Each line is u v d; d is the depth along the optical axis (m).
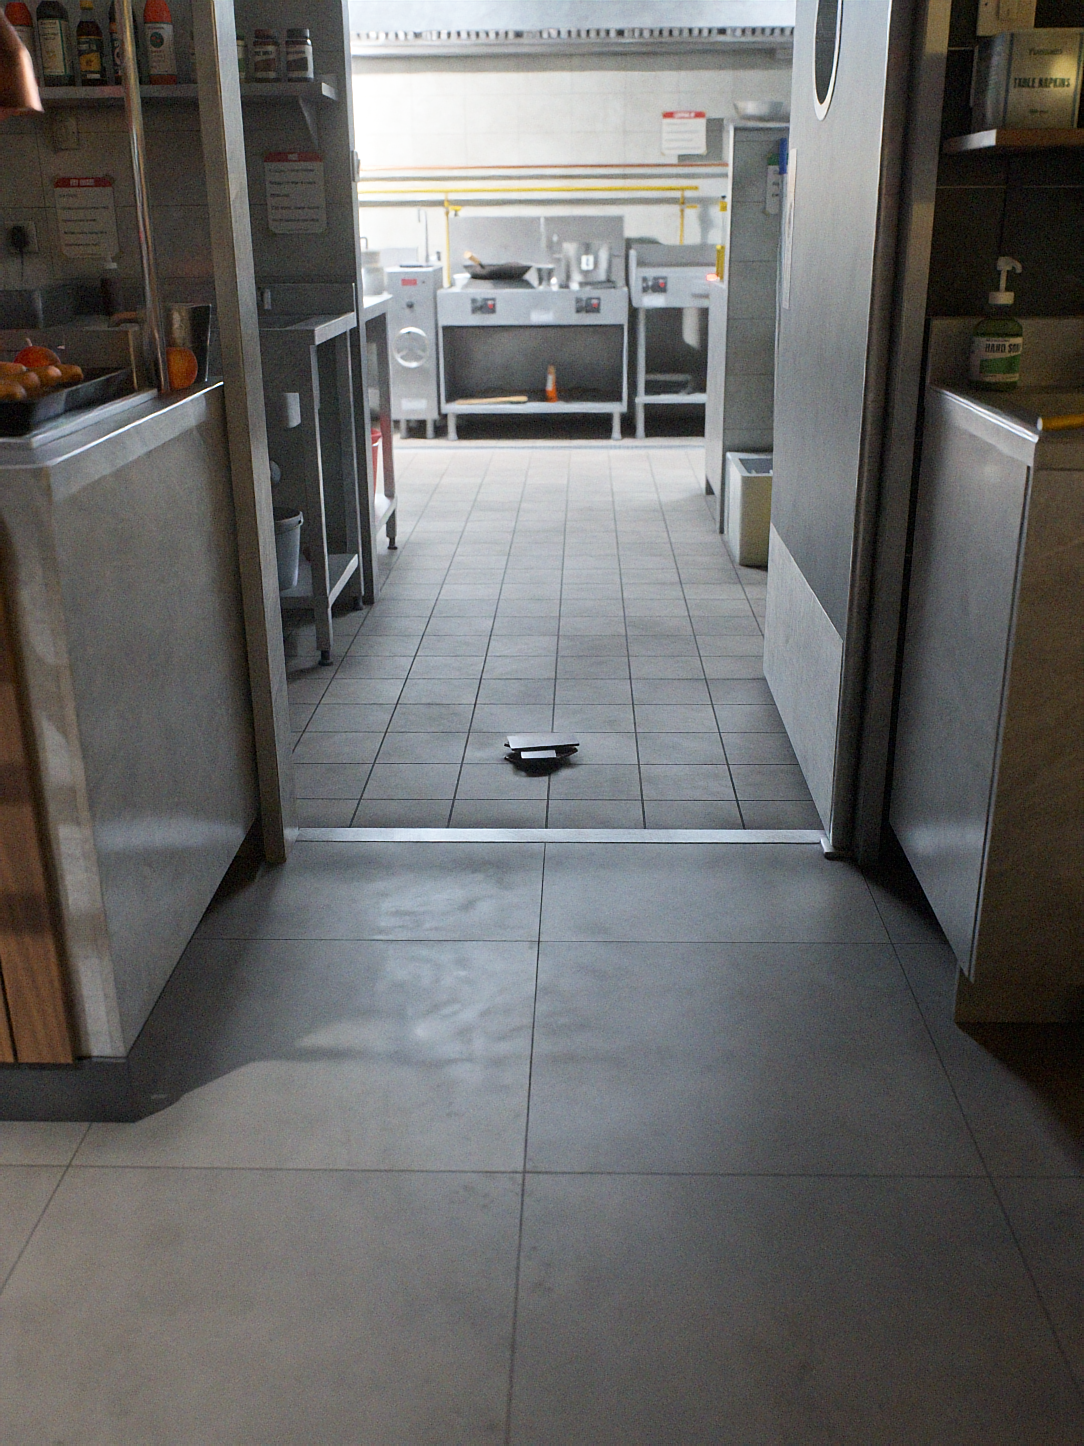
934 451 2.197
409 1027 2.078
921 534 2.282
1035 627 1.790
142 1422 1.396
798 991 2.164
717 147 7.643
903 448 2.297
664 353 8.053
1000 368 2.123
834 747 2.581
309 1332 1.509
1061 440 1.684
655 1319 1.523
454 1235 1.652
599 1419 1.396
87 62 3.629
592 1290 1.565
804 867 2.573
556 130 7.636
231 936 2.345
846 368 2.472
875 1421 1.390
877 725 2.476
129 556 1.850
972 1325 1.509
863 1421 1.390
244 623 2.478
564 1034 2.056
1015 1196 1.707
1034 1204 1.693
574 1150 1.801
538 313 7.148
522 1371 1.456
